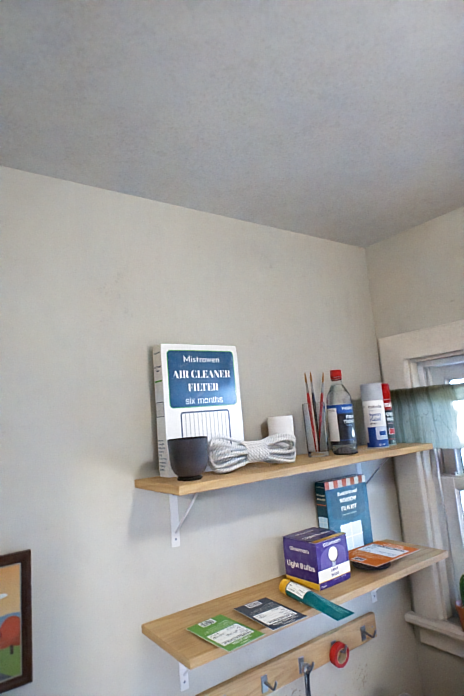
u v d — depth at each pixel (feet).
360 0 2.287
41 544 3.156
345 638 4.488
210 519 3.930
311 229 5.098
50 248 3.537
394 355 5.380
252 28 2.400
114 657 3.303
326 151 3.592
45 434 3.290
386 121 3.275
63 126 3.047
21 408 3.229
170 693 3.488
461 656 4.665
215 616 3.415
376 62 2.707
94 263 3.721
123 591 3.416
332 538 3.984
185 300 4.160
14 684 2.883
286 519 4.395
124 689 3.305
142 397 3.763
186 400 3.733
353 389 5.256
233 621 3.307
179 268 4.181
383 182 4.163
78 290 3.607
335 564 3.947
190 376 3.791
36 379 3.318
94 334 3.621
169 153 3.448
